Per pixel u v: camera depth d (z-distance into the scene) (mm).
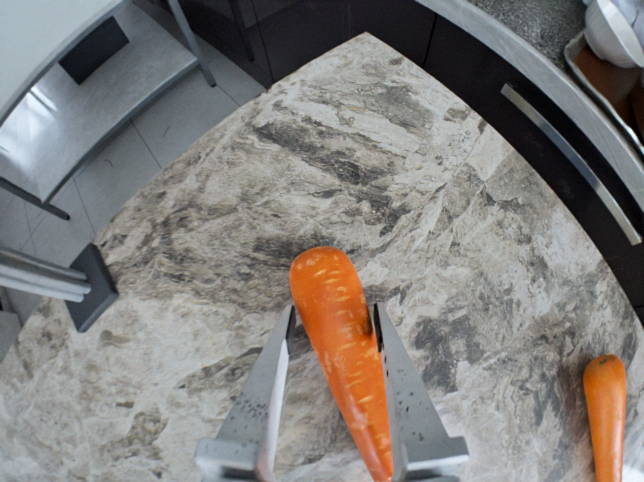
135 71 1189
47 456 193
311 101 270
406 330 216
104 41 1147
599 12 193
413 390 128
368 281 227
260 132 264
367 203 242
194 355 220
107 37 1141
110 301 228
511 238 228
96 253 238
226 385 213
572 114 274
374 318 196
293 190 248
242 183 253
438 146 251
